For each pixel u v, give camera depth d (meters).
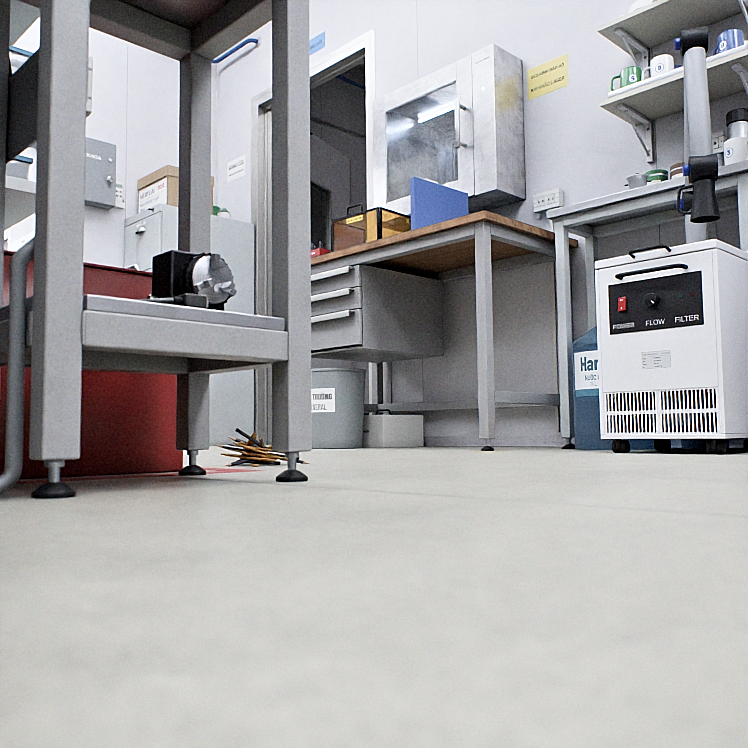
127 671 0.205
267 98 4.453
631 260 2.048
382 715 0.171
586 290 2.868
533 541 0.438
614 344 2.075
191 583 0.326
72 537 0.478
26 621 0.262
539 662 0.209
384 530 0.495
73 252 0.807
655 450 2.296
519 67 3.118
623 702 0.178
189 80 1.229
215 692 0.188
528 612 0.267
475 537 0.457
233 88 4.732
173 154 4.610
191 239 1.207
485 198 3.068
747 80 2.376
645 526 0.500
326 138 5.509
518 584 0.316
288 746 0.155
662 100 2.541
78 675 0.202
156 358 1.151
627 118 2.685
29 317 0.816
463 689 0.188
